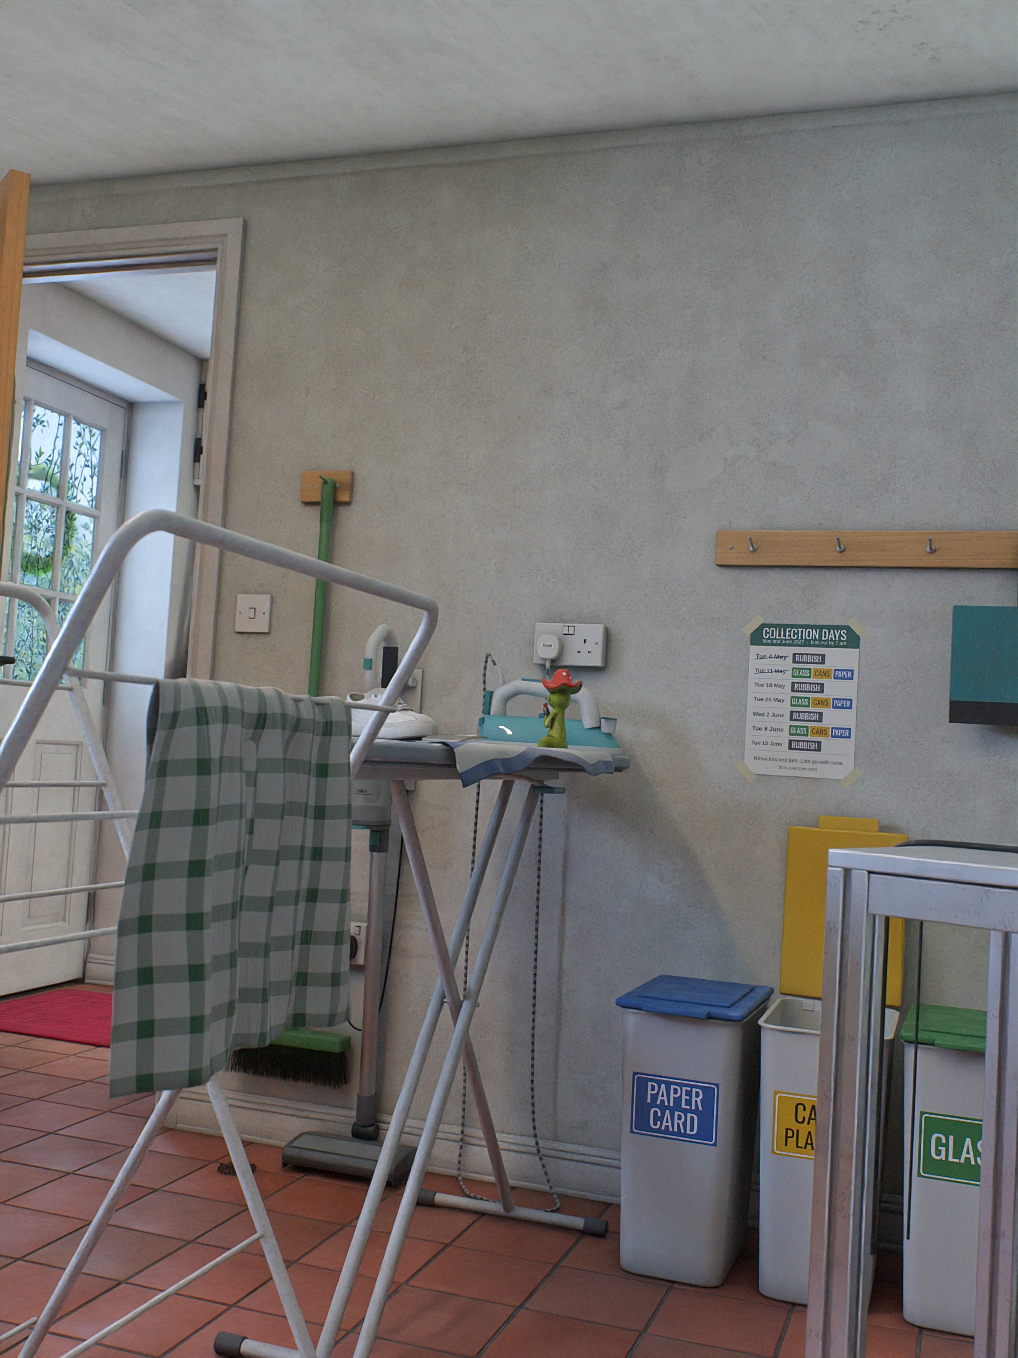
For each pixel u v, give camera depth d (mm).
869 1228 1217
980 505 2562
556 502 2836
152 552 4703
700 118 2777
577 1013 2742
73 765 4580
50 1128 2947
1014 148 2589
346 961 1315
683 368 2768
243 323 3113
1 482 2708
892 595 2602
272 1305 2097
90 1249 1532
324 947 1287
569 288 2861
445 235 2964
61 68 2726
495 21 2454
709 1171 2269
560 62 2585
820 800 2617
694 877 2685
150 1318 2025
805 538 2645
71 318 4115
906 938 2548
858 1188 1201
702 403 2750
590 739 2615
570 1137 2728
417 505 2938
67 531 4516
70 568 4538
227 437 3089
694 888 2684
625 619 2769
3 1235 2317
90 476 4620
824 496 2657
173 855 1047
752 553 2677
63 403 4441
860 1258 1209
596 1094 2717
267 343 3089
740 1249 2430
